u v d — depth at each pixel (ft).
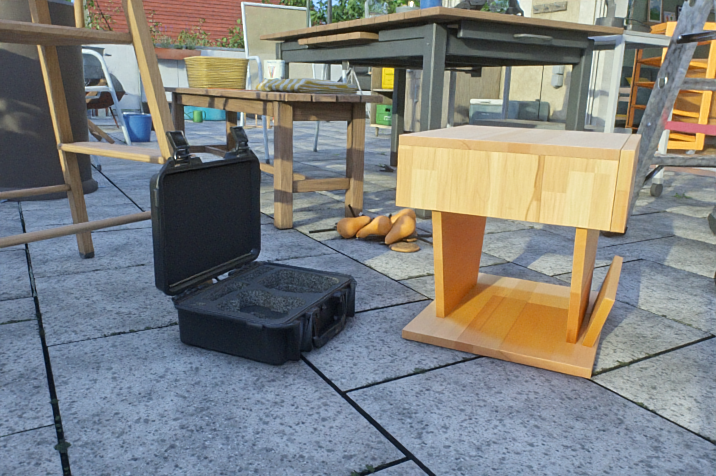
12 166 7.653
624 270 5.455
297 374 3.292
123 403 2.941
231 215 4.138
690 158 6.264
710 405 3.092
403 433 2.758
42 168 7.797
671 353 3.707
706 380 3.365
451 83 11.108
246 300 3.868
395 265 5.394
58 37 3.589
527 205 3.299
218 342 3.490
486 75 16.749
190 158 3.607
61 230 3.544
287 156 6.429
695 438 2.789
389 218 6.562
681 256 5.998
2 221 6.602
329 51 9.041
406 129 18.185
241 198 4.224
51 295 4.377
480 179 3.385
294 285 4.321
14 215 6.903
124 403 2.941
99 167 10.559
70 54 7.878
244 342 3.409
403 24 7.367
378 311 4.267
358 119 6.787
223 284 3.952
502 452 2.635
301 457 2.557
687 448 2.707
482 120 10.903
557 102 15.406
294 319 3.378
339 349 3.627
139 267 5.098
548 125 9.716
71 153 4.934
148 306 4.222
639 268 5.533
